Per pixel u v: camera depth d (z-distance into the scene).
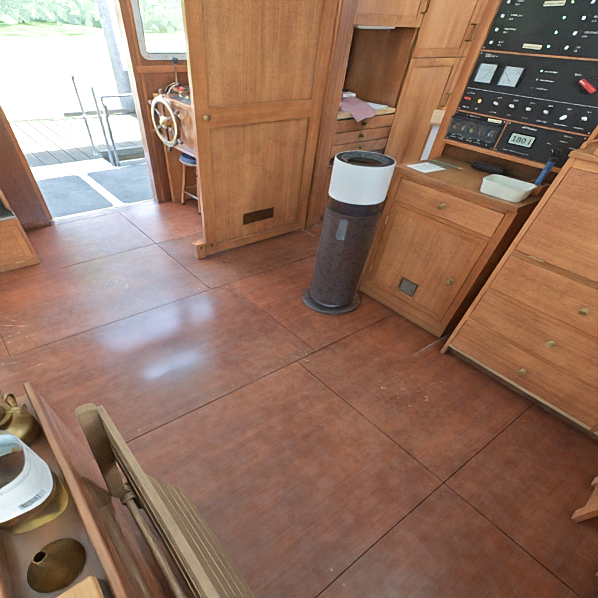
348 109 2.543
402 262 1.960
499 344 1.633
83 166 3.782
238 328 1.989
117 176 3.607
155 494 0.513
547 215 1.265
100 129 4.889
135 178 3.587
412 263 1.913
